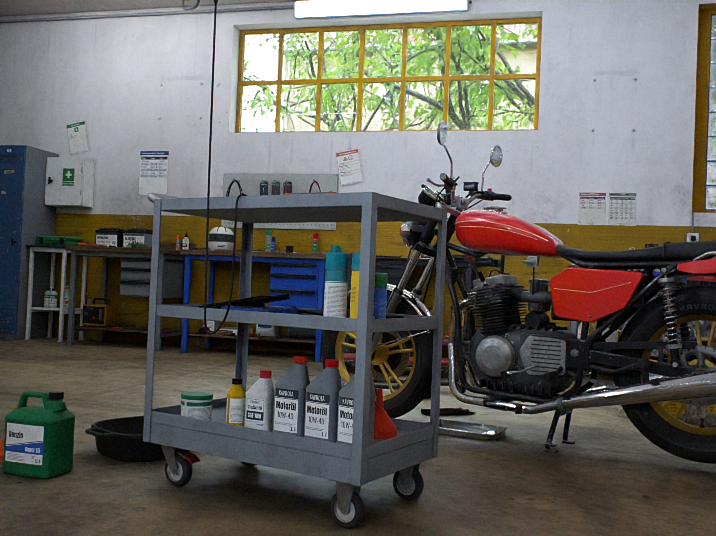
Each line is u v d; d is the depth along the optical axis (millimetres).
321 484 2453
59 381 4500
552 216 6344
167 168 7210
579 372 3039
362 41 6940
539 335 3156
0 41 7704
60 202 7260
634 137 6205
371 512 2174
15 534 1872
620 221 6211
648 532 2097
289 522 2053
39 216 7247
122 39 7368
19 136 7618
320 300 6222
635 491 2529
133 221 7283
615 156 6236
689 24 6128
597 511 2278
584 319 3027
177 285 6930
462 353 3349
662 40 6174
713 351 2820
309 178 6868
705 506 2382
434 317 2296
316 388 2113
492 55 6651
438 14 6625
